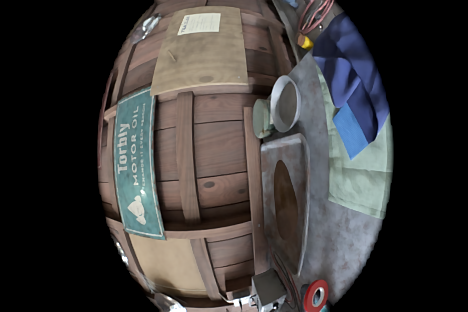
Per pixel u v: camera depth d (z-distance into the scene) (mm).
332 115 148
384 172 51
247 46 609
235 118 567
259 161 473
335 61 102
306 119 222
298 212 258
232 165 552
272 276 347
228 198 538
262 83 519
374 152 70
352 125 107
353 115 103
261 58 633
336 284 90
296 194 270
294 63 724
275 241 384
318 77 164
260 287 305
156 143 441
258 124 399
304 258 215
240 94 580
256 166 468
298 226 254
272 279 332
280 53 629
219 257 506
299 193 257
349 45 71
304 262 212
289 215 300
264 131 333
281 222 348
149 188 345
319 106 178
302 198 244
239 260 537
